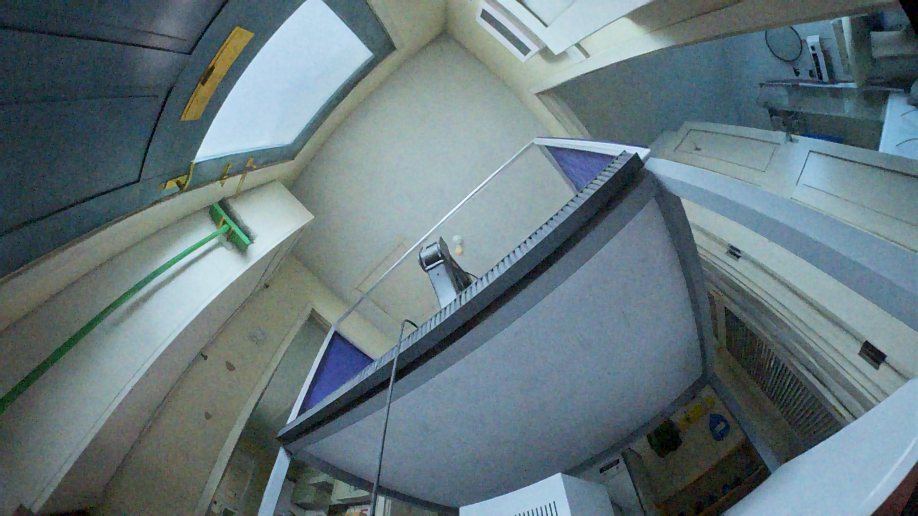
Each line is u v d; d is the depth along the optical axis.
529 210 2.104
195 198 0.802
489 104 1.799
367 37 0.978
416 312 2.427
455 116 1.836
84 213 0.224
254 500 2.712
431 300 2.383
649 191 0.404
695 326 0.589
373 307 2.399
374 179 2.004
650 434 1.176
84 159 0.169
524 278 0.496
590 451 0.818
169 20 0.173
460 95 1.774
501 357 0.584
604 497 0.449
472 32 1.288
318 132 1.558
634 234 0.479
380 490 0.874
